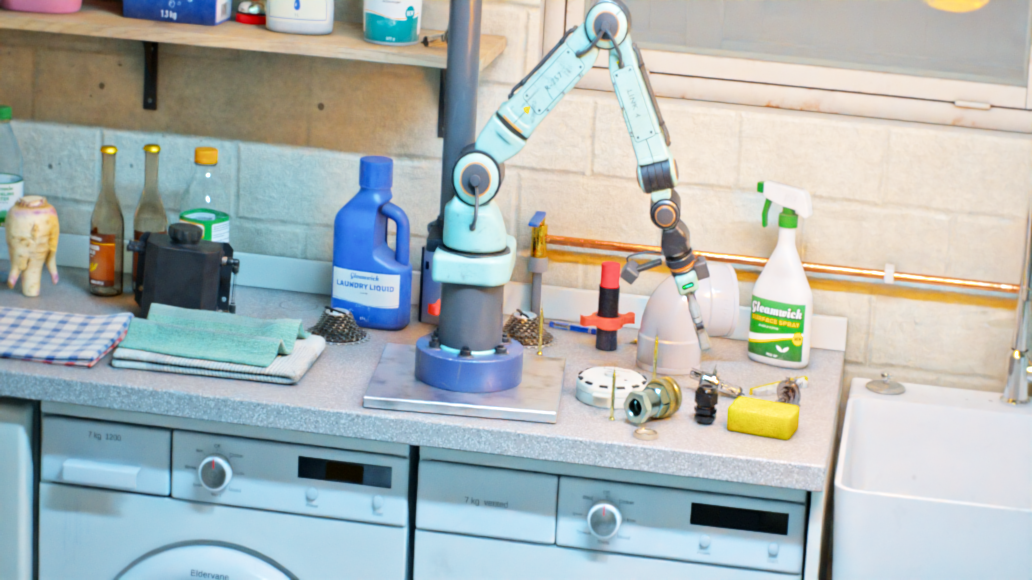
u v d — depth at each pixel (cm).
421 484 409.0
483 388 409.8
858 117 450.0
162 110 464.8
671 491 402.9
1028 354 442.0
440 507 409.2
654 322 431.8
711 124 449.6
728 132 449.5
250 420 405.7
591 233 456.8
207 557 413.7
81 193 470.4
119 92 465.4
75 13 447.2
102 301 451.7
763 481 394.6
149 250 437.2
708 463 395.4
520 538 408.2
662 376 431.1
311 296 463.5
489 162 406.7
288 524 414.3
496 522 408.2
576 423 404.4
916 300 450.0
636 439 398.9
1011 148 442.2
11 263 448.8
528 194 457.2
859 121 446.6
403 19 435.1
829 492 430.7
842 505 397.8
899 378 453.3
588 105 452.4
